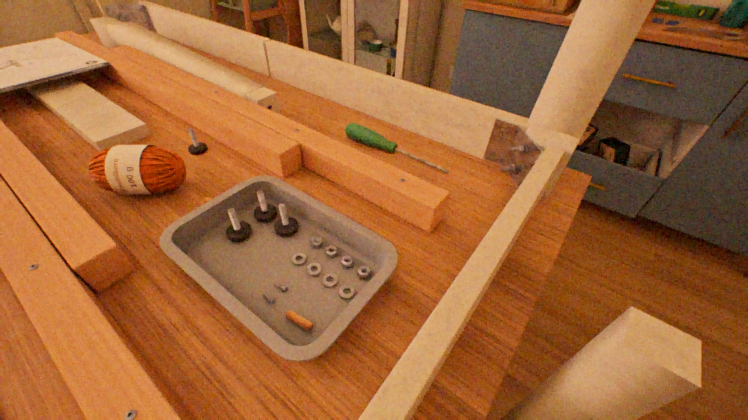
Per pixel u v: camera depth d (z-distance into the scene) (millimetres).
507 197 468
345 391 276
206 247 385
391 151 536
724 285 1301
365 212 438
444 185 485
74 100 615
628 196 1389
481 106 504
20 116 610
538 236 413
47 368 284
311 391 275
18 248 324
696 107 1118
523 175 464
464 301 251
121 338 262
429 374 212
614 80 1216
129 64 695
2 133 480
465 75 1553
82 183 470
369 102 624
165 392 248
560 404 233
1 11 1640
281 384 278
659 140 1553
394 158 535
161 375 282
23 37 1737
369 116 641
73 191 456
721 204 1215
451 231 416
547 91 394
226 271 360
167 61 722
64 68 668
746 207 1176
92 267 321
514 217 322
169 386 275
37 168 420
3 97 666
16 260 313
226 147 548
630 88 1200
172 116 623
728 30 1119
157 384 244
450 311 245
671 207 1320
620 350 178
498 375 288
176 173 431
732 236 1247
